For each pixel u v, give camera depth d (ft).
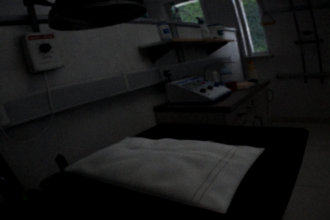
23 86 2.395
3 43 2.147
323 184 4.041
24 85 2.404
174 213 1.417
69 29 1.452
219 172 1.538
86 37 3.031
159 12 9.166
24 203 1.798
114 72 3.483
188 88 3.775
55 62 2.489
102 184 1.976
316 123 7.489
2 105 2.052
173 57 4.697
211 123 3.633
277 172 1.689
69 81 2.880
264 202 1.354
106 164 1.939
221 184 1.402
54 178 2.216
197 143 2.068
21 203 1.800
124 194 1.762
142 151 1.996
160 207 1.513
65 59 2.807
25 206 1.744
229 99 3.811
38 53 2.310
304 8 5.999
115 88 3.301
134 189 1.612
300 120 7.894
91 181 2.060
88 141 3.142
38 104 2.402
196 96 3.695
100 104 3.298
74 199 1.766
